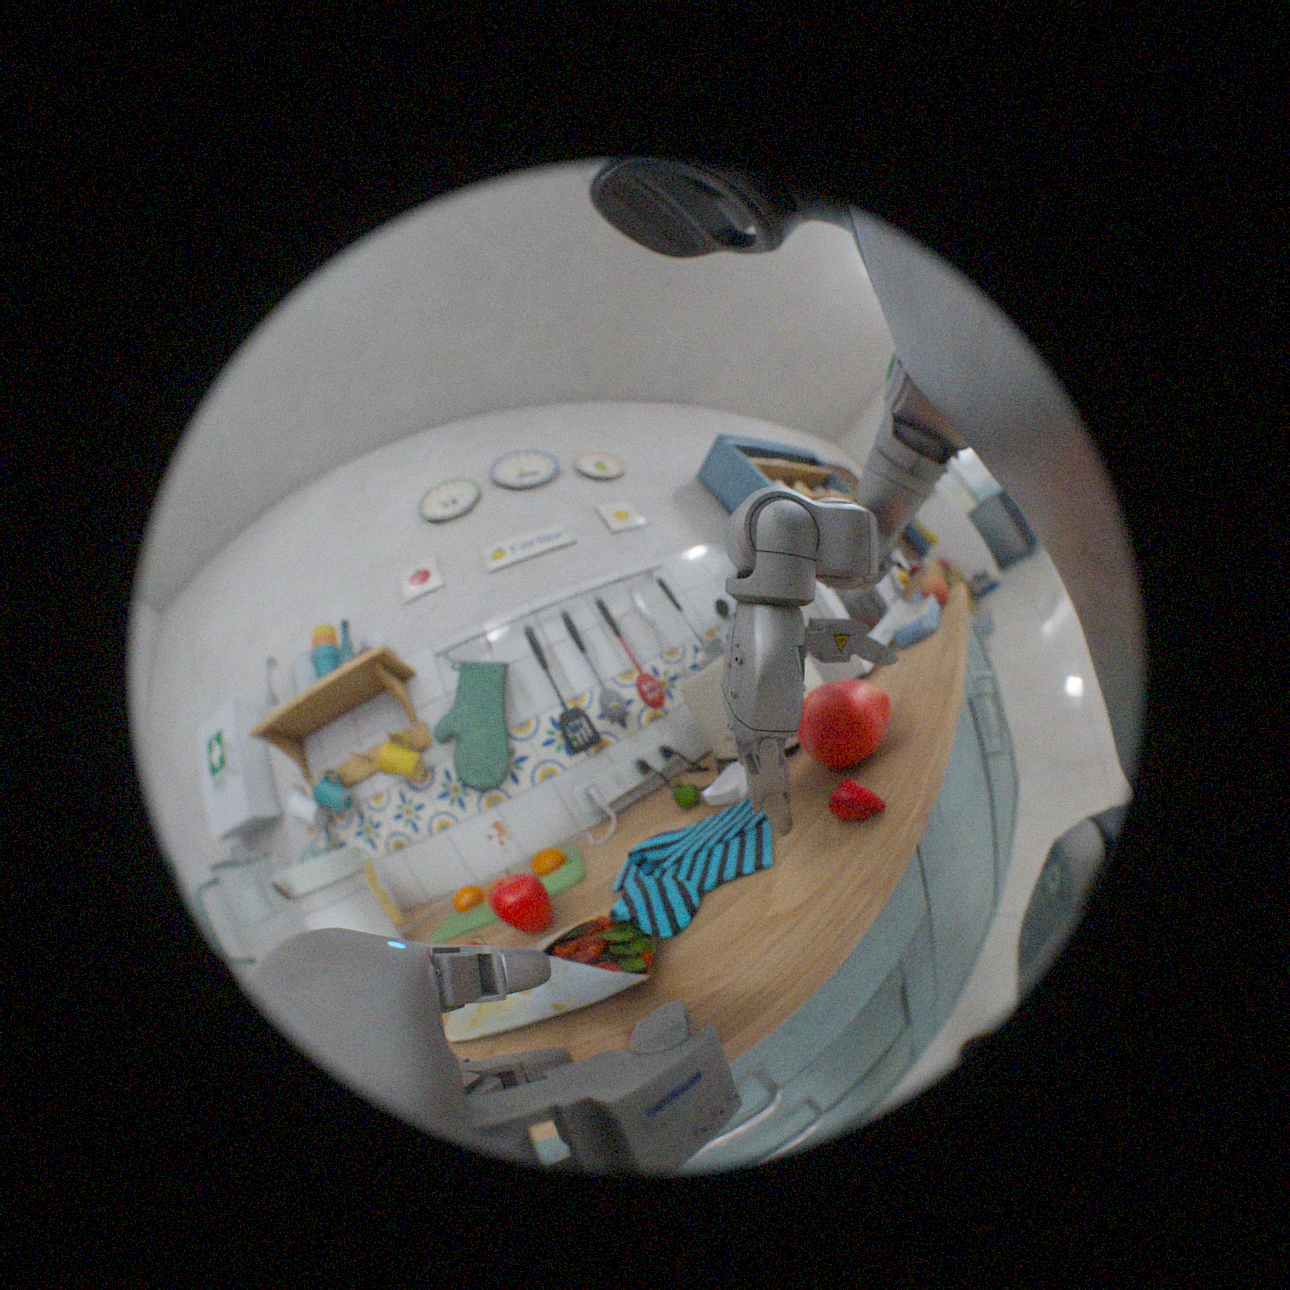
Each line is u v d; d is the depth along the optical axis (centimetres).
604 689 66.9
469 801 55.9
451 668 64.7
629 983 11.5
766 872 18.5
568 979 11.3
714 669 46.6
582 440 110.2
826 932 9.6
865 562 12.6
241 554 45.1
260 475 38.7
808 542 12.9
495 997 5.8
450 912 33.3
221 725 24.4
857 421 223.4
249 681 40.2
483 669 60.6
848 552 12.7
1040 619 69.6
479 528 80.9
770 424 197.0
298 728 40.3
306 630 53.6
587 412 122.5
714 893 19.4
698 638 78.3
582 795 60.9
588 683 73.1
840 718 22.4
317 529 62.8
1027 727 48.8
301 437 45.0
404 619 65.5
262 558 50.3
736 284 64.5
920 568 106.1
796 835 20.8
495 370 84.1
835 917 10.3
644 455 115.9
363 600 62.9
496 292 44.7
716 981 10.2
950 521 189.3
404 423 81.1
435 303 36.1
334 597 59.7
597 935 15.6
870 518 11.9
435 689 61.9
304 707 37.8
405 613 66.1
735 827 27.4
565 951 14.1
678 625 85.6
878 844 13.1
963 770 21.1
